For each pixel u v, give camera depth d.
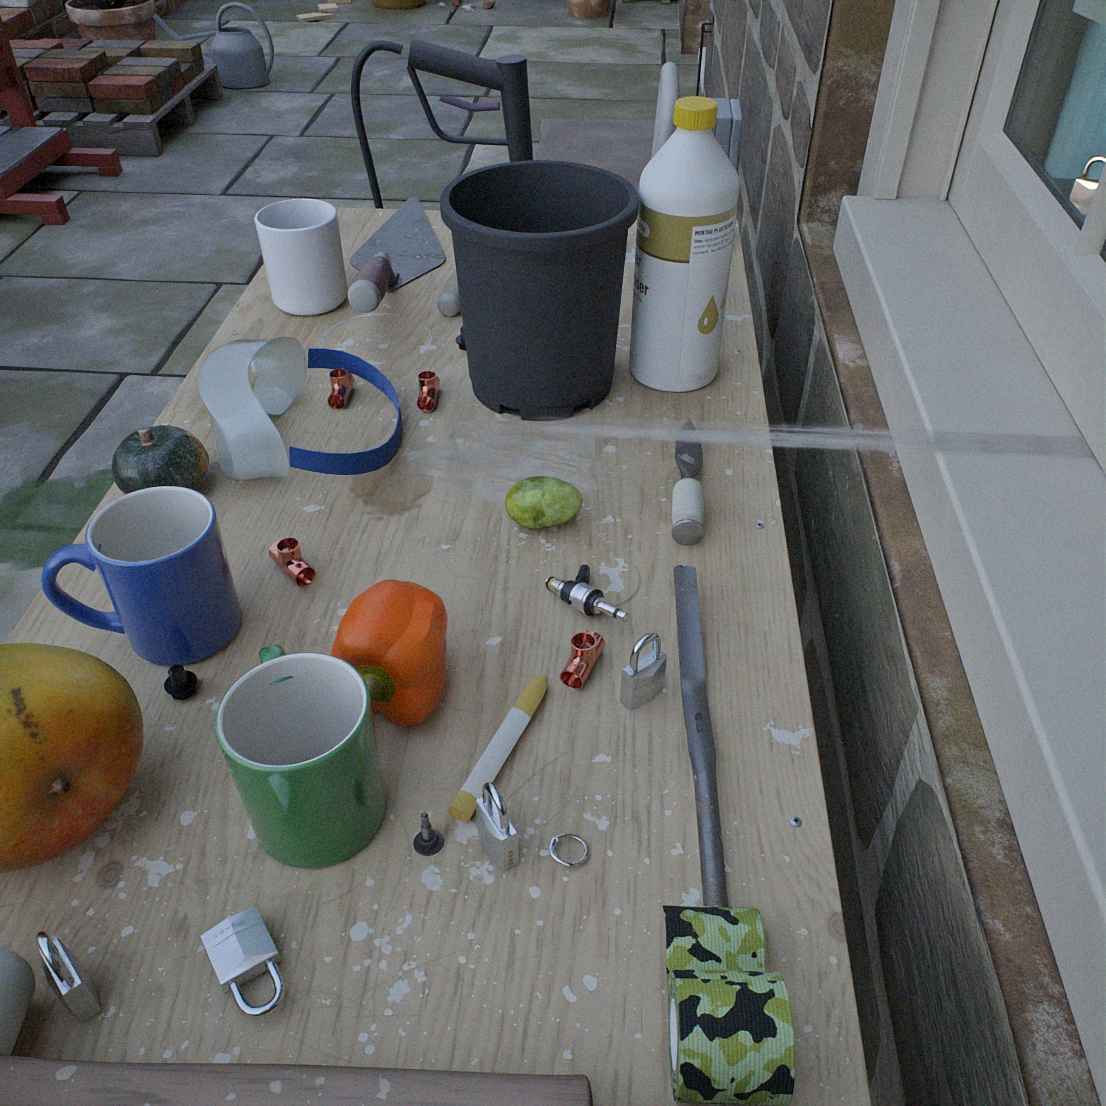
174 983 0.505
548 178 0.887
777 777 0.600
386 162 3.427
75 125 3.417
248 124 3.725
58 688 0.513
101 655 0.676
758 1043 0.432
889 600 0.667
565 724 0.631
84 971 0.489
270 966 0.501
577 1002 0.498
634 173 3.327
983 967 0.474
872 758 0.682
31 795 0.494
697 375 0.916
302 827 0.522
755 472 0.833
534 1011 0.494
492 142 1.352
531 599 0.717
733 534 0.772
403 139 3.605
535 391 0.866
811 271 1.036
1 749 0.485
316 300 1.024
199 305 2.637
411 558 0.751
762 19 1.498
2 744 0.486
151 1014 0.493
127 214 3.089
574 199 0.892
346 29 4.758
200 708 0.641
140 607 0.627
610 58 4.387
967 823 0.530
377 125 3.717
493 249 0.783
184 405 0.911
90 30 3.951
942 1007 0.522
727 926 0.505
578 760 0.610
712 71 2.460
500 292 0.807
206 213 3.094
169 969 0.510
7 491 2.025
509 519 0.786
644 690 0.634
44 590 0.636
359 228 1.209
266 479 0.826
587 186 0.879
